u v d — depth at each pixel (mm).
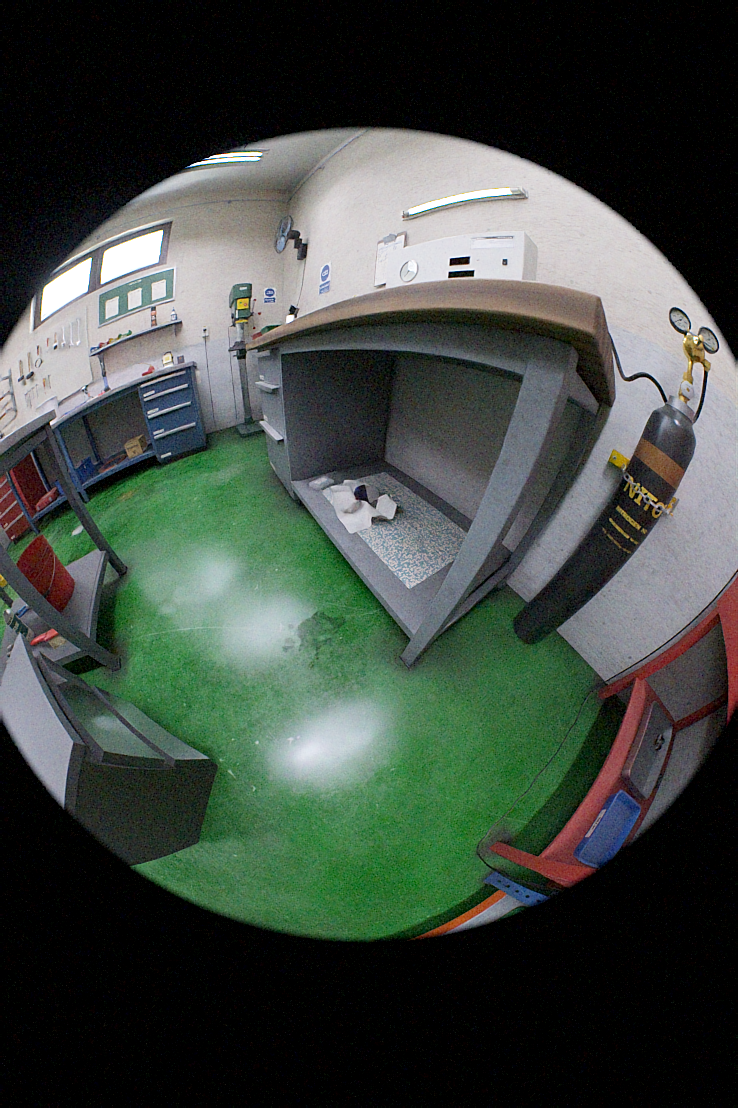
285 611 787
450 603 403
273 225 882
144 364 1292
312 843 236
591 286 192
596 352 98
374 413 1123
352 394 988
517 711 531
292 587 866
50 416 241
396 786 391
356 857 208
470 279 120
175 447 1605
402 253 455
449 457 984
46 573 320
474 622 793
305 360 770
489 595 885
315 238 860
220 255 923
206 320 1409
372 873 160
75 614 407
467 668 661
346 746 478
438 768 426
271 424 1107
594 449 465
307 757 443
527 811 253
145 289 721
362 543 815
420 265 449
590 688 529
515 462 222
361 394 1012
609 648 523
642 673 332
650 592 374
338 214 582
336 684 616
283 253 1236
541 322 103
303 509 1227
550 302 84
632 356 229
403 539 842
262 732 477
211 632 682
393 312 211
